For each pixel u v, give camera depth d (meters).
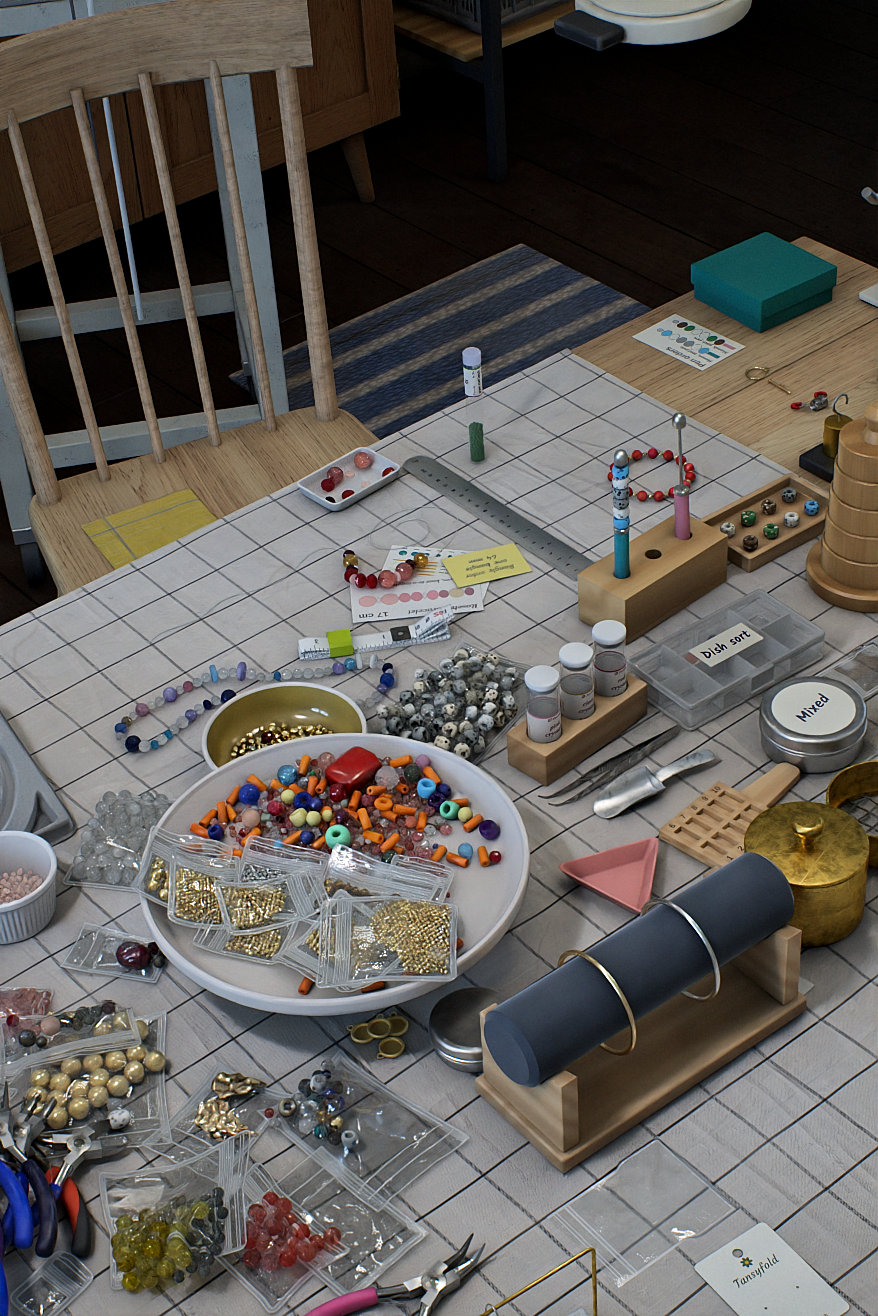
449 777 1.432
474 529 1.745
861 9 4.377
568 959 1.376
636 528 1.733
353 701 1.526
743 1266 1.190
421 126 4.078
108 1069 1.328
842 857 1.352
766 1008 1.317
